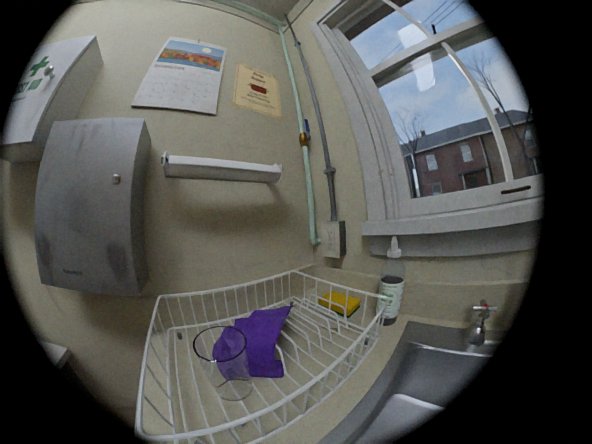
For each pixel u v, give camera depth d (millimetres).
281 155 545
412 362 95
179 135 363
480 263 94
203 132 402
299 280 482
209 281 351
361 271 377
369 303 314
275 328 213
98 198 166
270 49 643
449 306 124
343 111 442
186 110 378
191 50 388
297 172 574
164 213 321
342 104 442
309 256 548
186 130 375
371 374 103
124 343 164
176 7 340
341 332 241
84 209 145
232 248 402
